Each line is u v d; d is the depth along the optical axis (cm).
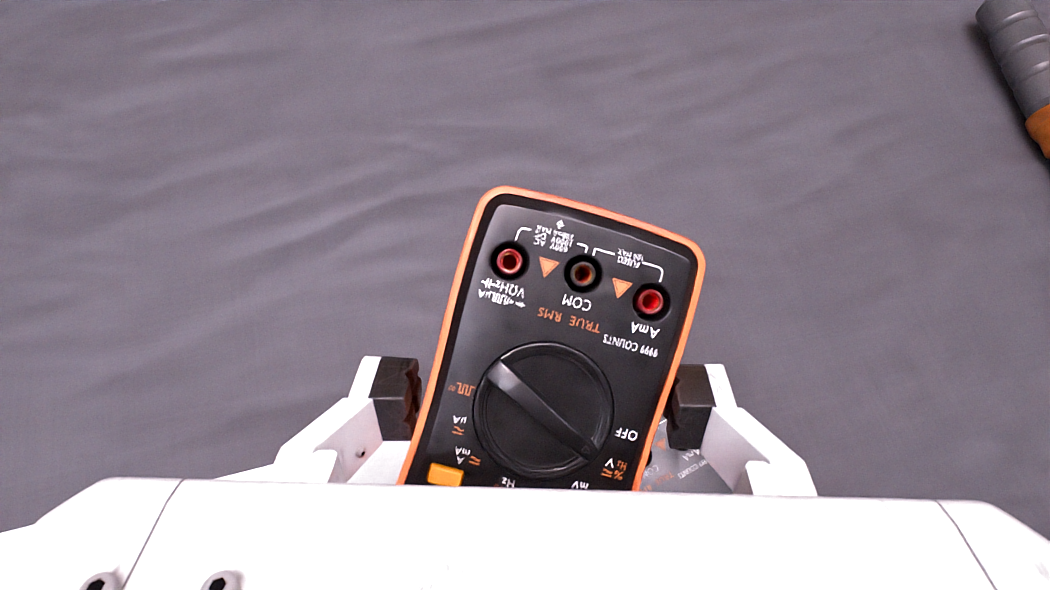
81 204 29.9
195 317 28.0
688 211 31.6
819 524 11.4
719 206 31.9
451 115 33.3
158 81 33.1
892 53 36.8
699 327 29.1
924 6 38.6
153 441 25.7
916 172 33.4
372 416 15.3
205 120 32.3
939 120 35.0
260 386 26.9
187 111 32.4
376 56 34.6
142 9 35.1
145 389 26.6
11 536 24.0
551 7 36.8
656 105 34.3
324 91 33.4
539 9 36.7
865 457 27.1
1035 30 34.0
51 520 11.4
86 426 25.8
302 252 29.6
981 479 27.0
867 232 31.7
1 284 28.1
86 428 25.8
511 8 36.6
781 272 30.5
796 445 27.1
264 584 10.5
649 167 32.6
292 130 32.3
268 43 34.6
